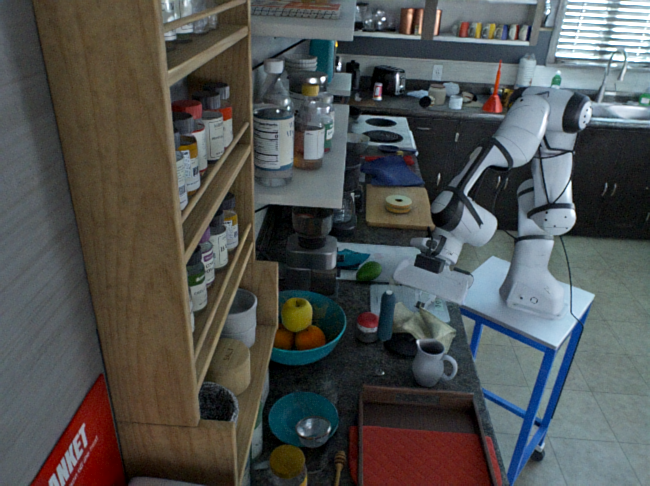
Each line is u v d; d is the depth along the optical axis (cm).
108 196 51.4
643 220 389.1
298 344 126.7
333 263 147.8
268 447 107.0
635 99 405.6
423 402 117.7
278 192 100.0
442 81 408.0
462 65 402.3
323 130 108.8
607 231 403.6
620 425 237.4
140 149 48.9
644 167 370.1
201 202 68.3
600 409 245.5
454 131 365.6
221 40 66.1
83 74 45.9
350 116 313.9
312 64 145.5
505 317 166.2
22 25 42.6
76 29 44.2
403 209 204.1
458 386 125.1
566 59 399.0
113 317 58.4
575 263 367.0
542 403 247.2
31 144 45.0
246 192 94.5
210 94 76.0
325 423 111.3
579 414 242.1
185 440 67.2
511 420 237.0
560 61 397.8
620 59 397.6
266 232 176.9
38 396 48.7
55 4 43.3
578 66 394.9
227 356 90.0
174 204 51.5
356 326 138.5
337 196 99.7
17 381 45.3
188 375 61.9
